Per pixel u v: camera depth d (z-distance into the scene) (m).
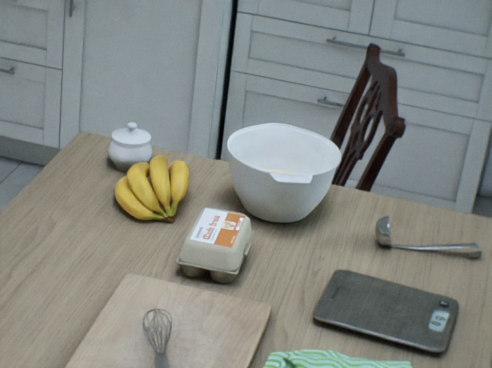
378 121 2.688
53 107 4.034
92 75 3.945
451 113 3.750
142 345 1.709
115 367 1.654
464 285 1.992
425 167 3.865
